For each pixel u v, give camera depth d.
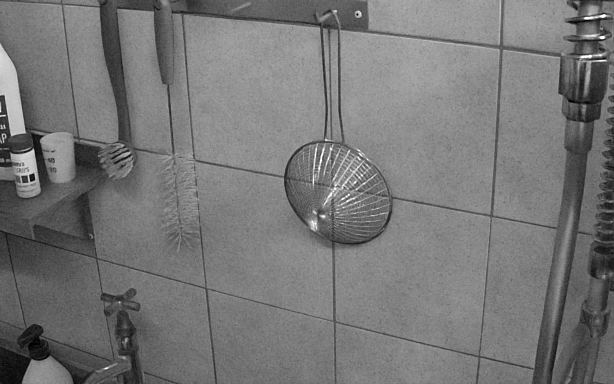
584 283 0.976
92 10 1.151
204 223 1.208
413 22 0.949
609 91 0.875
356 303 1.141
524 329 1.038
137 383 1.257
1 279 1.490
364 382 1.191
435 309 1.087
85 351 1.456
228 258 1.214
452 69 0.950
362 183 1.063
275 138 1.096
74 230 1.298
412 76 0.976
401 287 1.098
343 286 1.140
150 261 1.289
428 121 0.989
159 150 1.193
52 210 1.158
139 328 1.363
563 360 0.705
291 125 1.077
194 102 1.132
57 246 1.378
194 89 1.124
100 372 1.184
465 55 0.936
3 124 1.188
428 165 1.012
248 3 1.025
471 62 0.936
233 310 1.250
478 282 1.043
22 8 1.210
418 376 1.143
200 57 1.100
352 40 0.992
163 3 1.036
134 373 1.248
